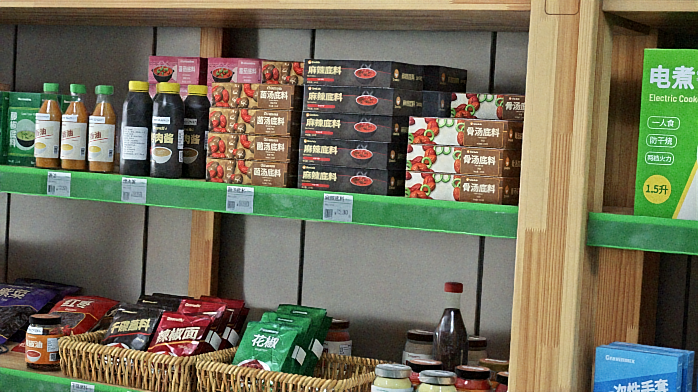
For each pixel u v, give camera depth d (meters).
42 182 2.664
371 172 2.341
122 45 3.137
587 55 2.105
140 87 2.597
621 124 2.461
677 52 2.093
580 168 2.114
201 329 2.656
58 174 2.643
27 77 3.273
